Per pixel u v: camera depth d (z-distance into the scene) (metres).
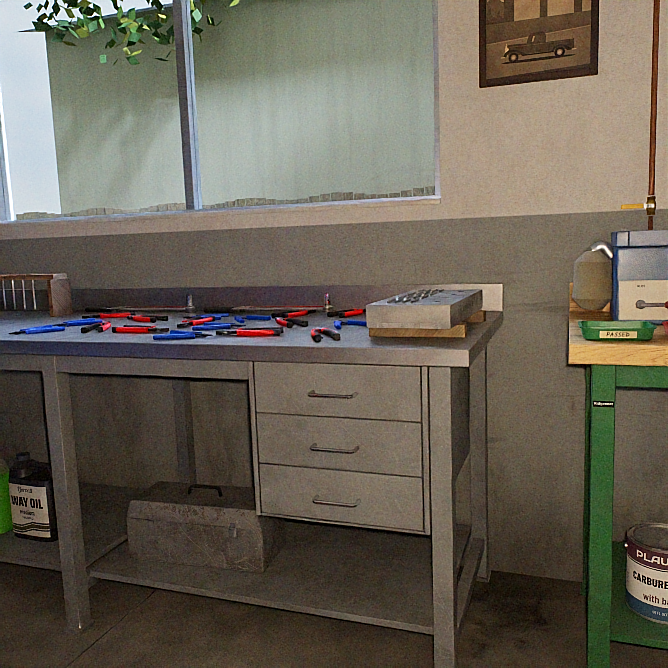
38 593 2.204
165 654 1.847
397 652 1.818
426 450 1.522
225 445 2.541
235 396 2.496
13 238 2.753
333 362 1.507
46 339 1.812
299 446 1.633
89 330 1.948
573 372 2.068
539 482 2.152
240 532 1.941
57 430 1.885
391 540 2.125
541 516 2.165
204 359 1.623
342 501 1.614
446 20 2.051
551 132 1.993
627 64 1.899
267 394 1.643
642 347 1.374
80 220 2.618
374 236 2.225
